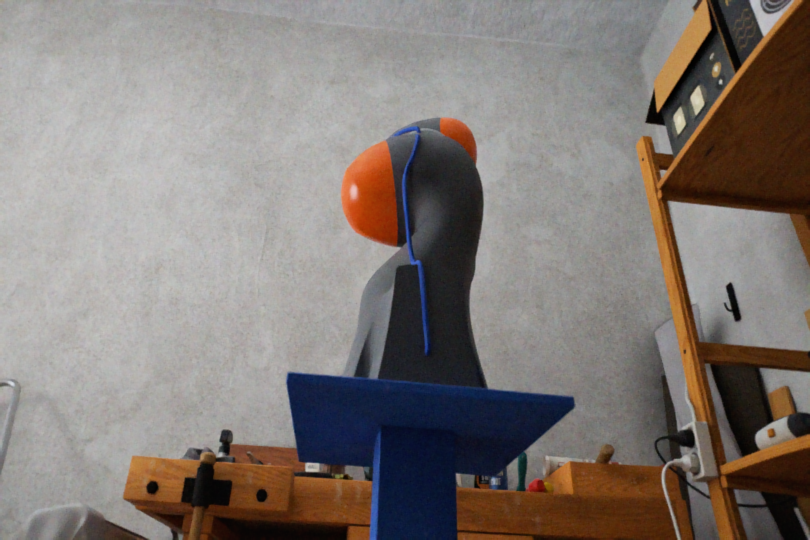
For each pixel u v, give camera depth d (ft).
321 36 8.582
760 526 4.757
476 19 8.543
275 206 7.249
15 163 7.186
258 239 6.999
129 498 3.746
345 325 6.576
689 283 7.252
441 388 1.960
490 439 2.358
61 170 7.190
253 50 8.304
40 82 7.753
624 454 6.180
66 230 6.818
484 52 8.674
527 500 4.264
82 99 7.680
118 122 7.592
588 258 7.325
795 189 5.032
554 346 6.705
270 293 6.683
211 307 6.535
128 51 8.108
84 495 5.495
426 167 2.744
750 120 4.384
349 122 7.925
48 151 7.288
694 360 4.418
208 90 7.915
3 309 6.298
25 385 5.931
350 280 6.854
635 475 4.432
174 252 6.816
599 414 6.364
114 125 7.566
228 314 6.508
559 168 7.917
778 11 4.077
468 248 2.661
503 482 5.185
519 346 6.664
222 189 7.275
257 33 8.463
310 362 6.336
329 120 7.900
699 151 4.692
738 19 4.480
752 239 6.110
